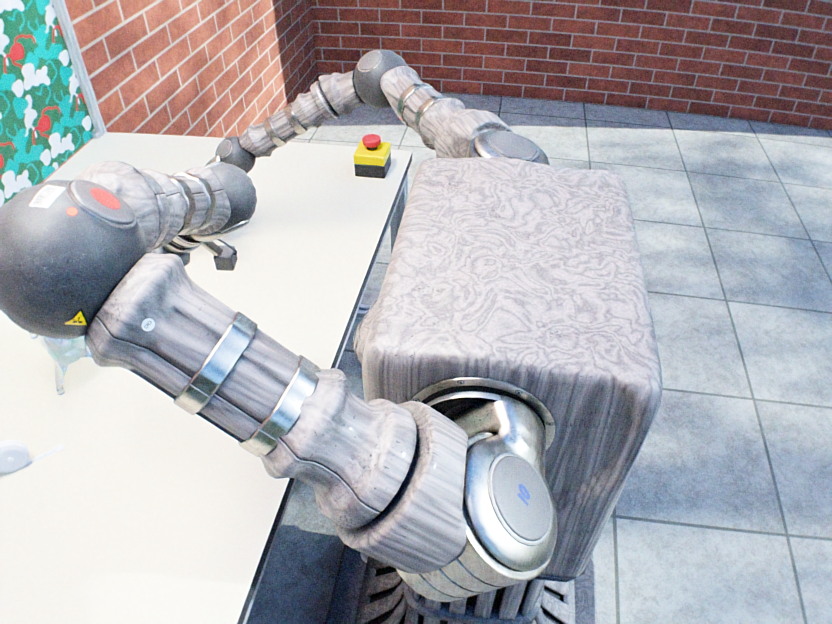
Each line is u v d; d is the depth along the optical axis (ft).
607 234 1.866
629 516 4.936
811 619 4.217
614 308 1.623
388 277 1.750
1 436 2.743
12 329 3.280
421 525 1.210
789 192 8.548
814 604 4.299
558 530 1.910
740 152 9.411
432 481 1.214
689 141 9.659
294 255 3.716
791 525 4.798
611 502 1.770
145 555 2.328
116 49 5.410
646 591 4.467
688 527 4.839
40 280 0.994
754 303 6.802
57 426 2.790
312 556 4.743
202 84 7.097
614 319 1.592
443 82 10.905
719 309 6.737
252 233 3.892
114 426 2.791
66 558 2.309
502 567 1.269
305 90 10.663
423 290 1.685
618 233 1.871
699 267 7.287
